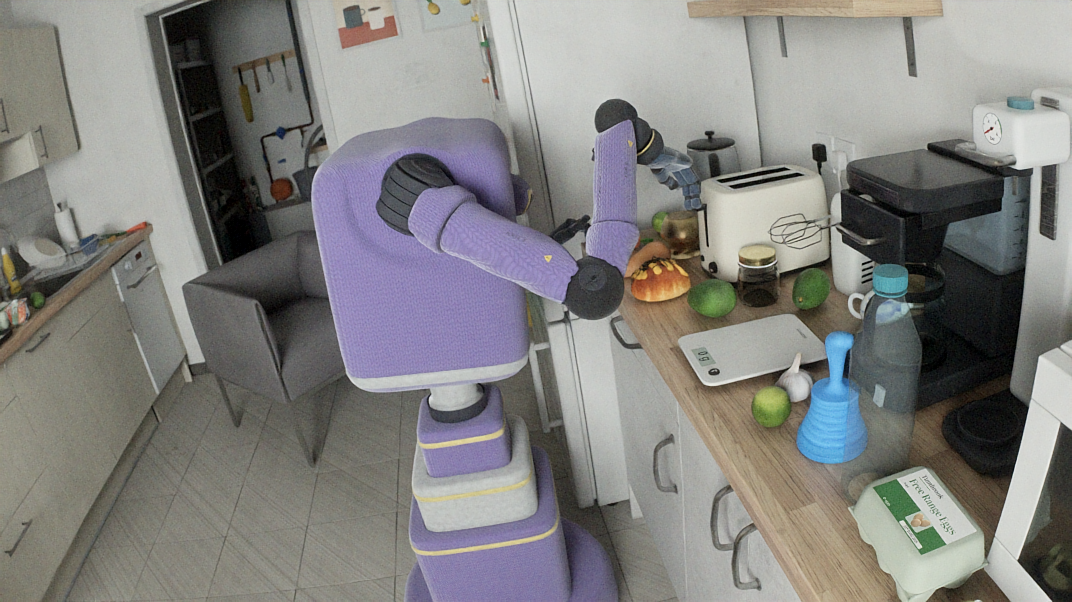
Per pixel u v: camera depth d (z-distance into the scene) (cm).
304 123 566.3
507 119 171.8
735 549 87.0
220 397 338.4
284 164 576.5
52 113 282.9
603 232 100.6
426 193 103.5
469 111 339.1
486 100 338.1
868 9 88.3
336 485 251.3
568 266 98.9
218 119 554.5
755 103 177.5
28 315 212.8
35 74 265.9
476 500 146.2
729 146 153.3
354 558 210.7
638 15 160.0
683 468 128.2
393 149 114.1
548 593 153.2
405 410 296.2
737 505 97.1
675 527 144.6
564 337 188.2
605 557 173.0
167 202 335.3
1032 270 68.0
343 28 315.4
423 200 103.3
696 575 131.1
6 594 157.5
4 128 237.8
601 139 106.9
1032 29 69.8
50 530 195.4
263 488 255.6
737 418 93.3
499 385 302.3
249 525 233.8
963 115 93.0
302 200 568.8
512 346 125.2
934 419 80.8
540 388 196.8
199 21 521.1
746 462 83.9
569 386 193.7
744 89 169.3
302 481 256.9
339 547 216.8
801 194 127.0
